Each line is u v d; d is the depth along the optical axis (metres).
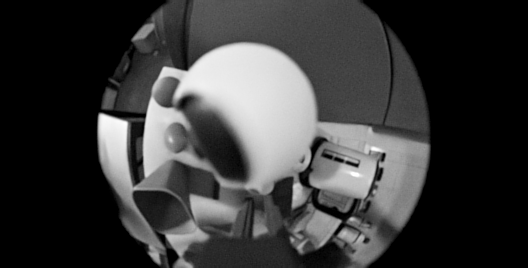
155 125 0.102
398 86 0.053
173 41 0.085
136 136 0.099
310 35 0.081
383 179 0.230
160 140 0.109
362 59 0.073
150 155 0.098
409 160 0.114
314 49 0.104
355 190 0.168
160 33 0.059
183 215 0.077
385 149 0.255
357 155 0.200
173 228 0.053
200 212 0.152
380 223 0.137
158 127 0.105
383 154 0.227
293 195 0.243
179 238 0.112
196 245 0.122
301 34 0.085
